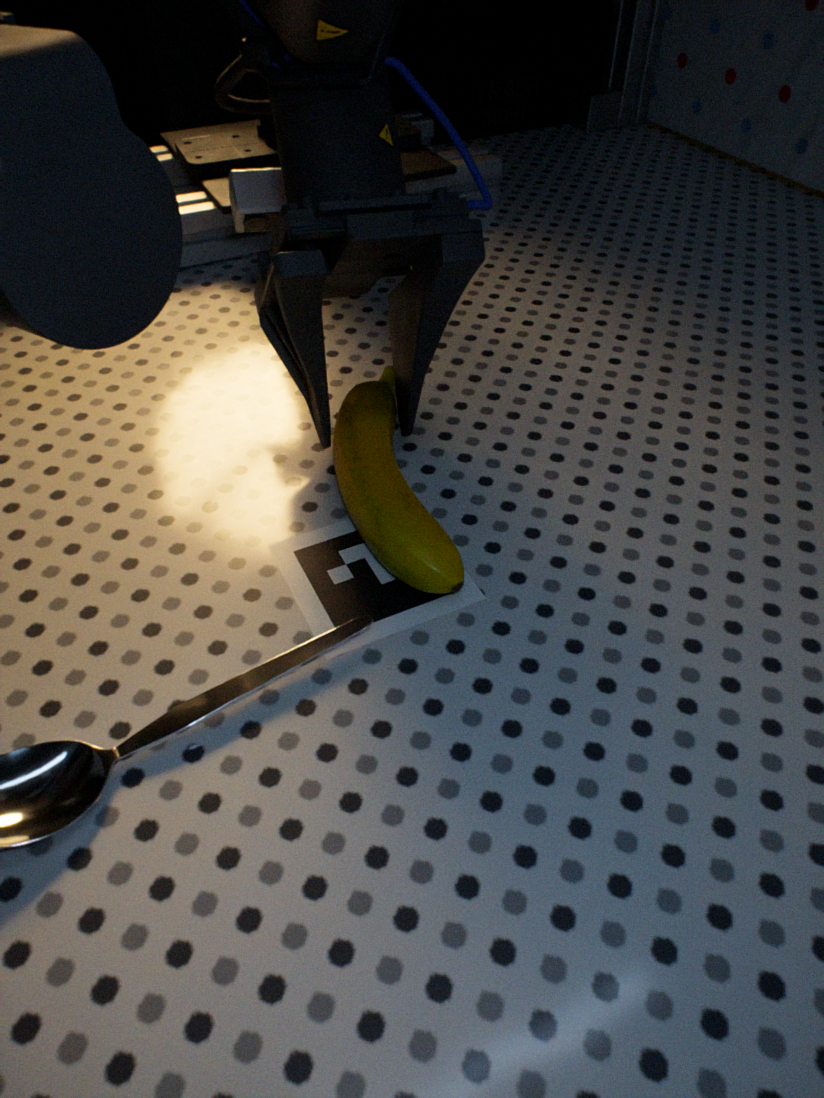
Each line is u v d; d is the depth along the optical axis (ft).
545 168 2.497
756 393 1.550
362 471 1.209
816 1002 0.764
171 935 0.809
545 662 1.066
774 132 2.388
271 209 1.424
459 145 1.229
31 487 1.336
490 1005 0.762
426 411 1.503
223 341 1.697
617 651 1.080
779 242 2.081
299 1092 0.711
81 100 0.600
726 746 0.971
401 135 2.148
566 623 1.116
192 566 1.199
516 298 1.845
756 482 1.348
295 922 0.818
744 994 0.769
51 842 0.881
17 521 1.273
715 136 2.588
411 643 1.090
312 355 1.213
